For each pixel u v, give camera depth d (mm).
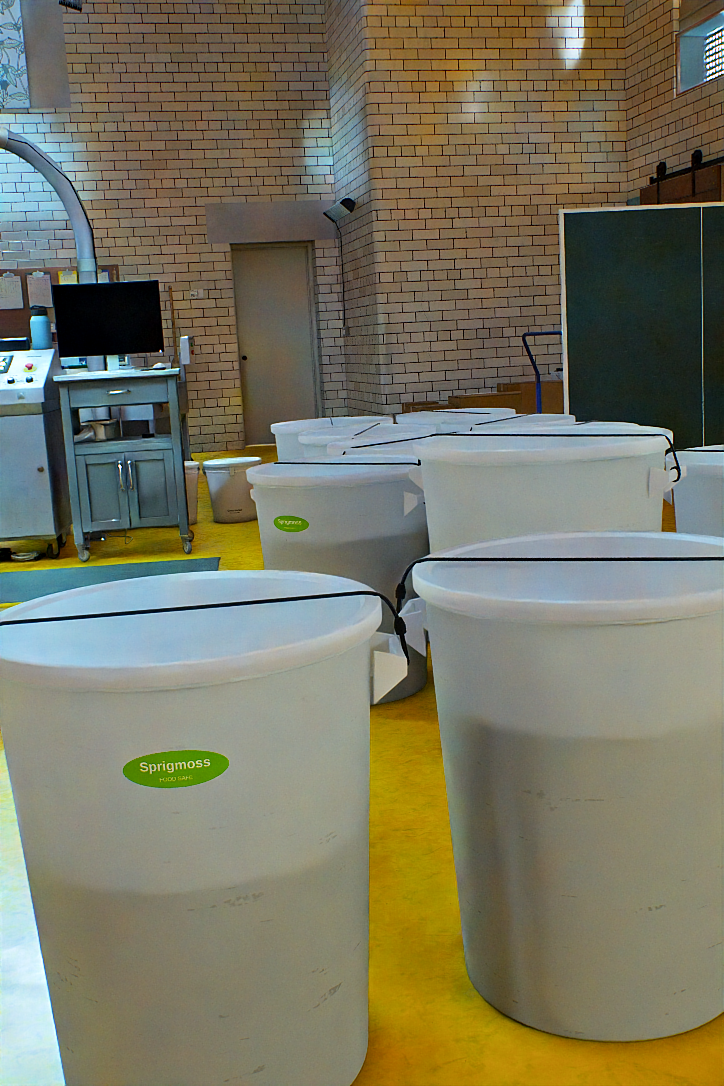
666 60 9636
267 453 11120
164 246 11259
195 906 1407
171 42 10995
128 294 5919
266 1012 1464
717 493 2898
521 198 10338
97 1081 1505
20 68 10706
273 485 3176
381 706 3256
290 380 12033
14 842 2477
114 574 5393
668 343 6198
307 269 11871
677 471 2603
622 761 1565
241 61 11161
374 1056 1667
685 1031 1678
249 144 11293
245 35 11133
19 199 10905
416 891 2156
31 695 1396
